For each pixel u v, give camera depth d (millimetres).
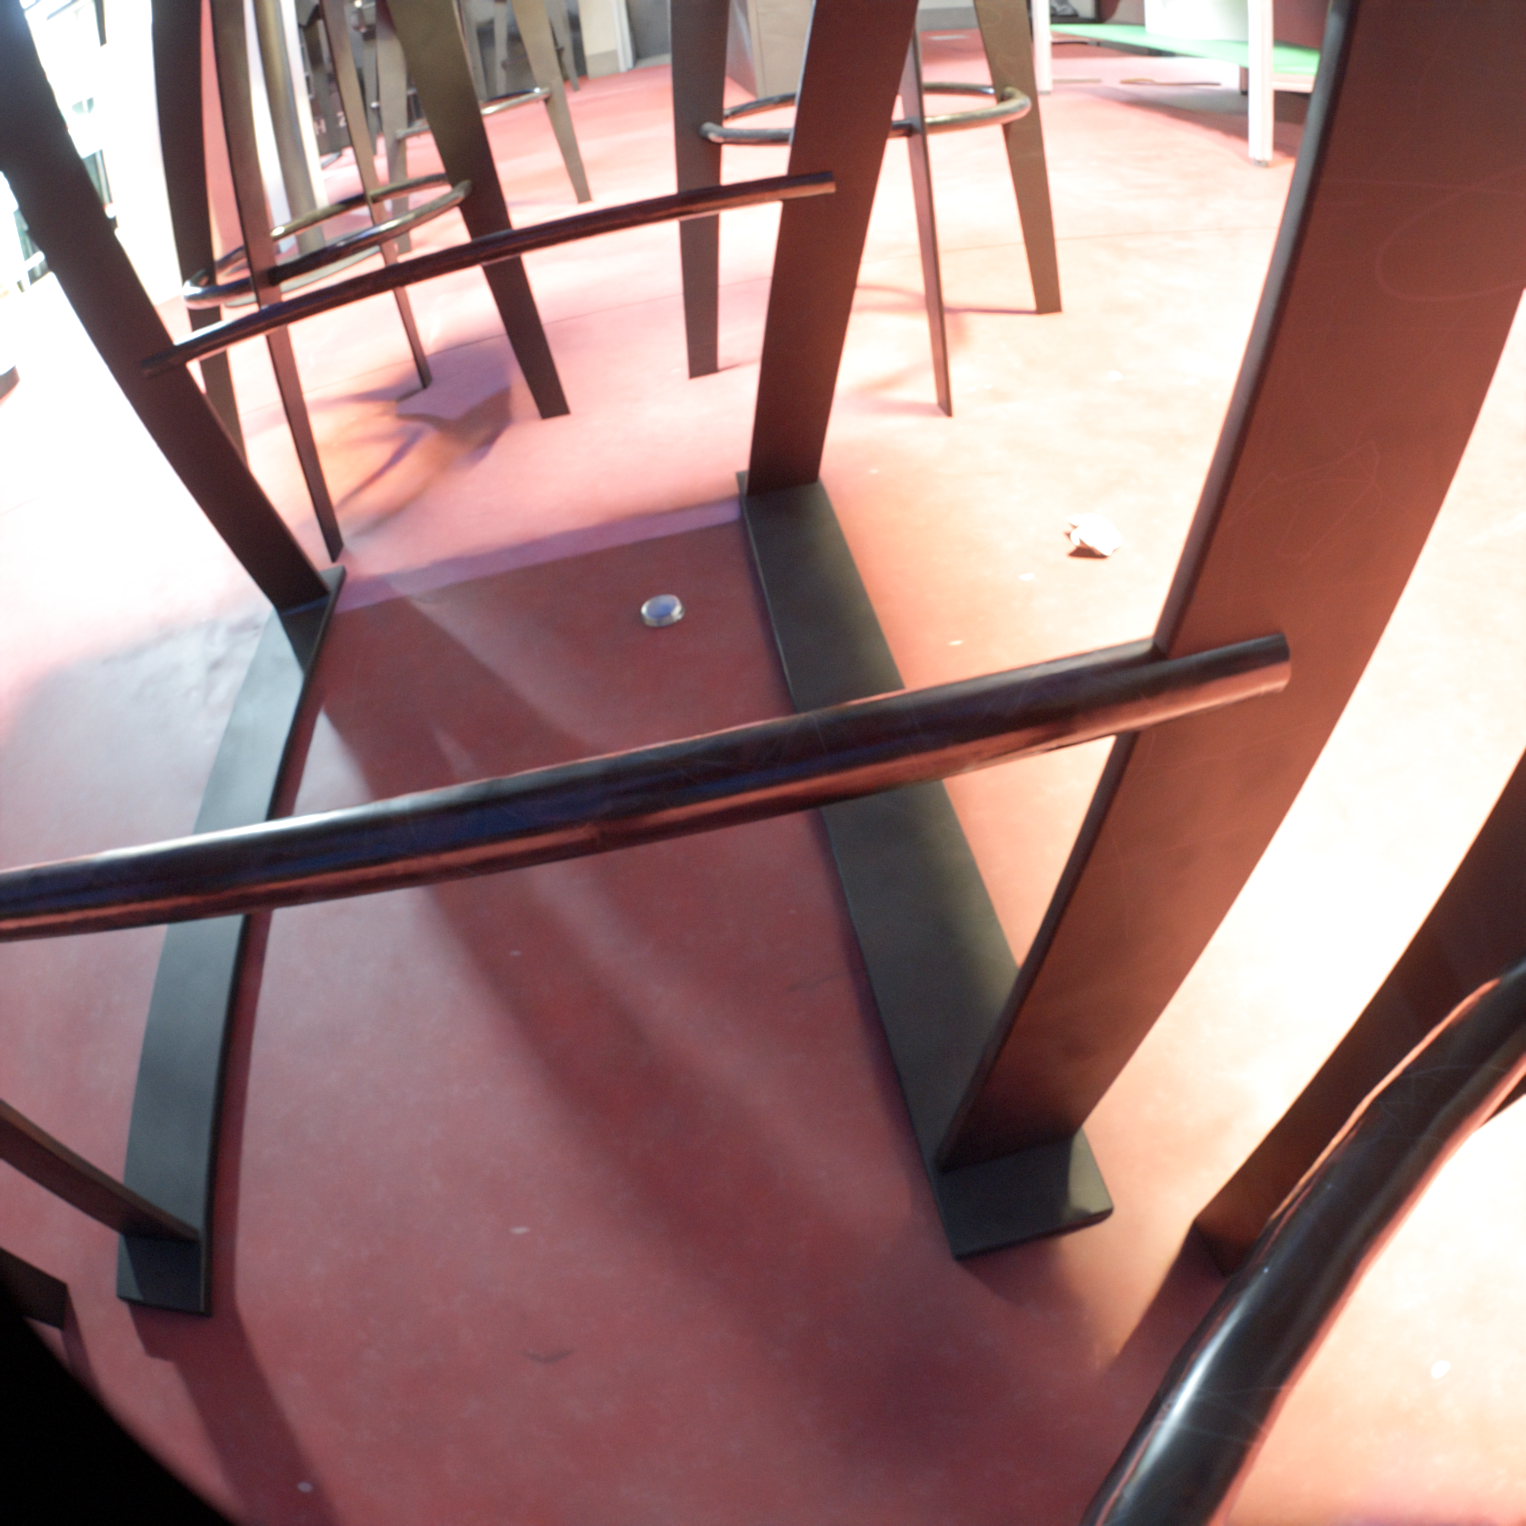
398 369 1241
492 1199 382
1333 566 227
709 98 891
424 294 1542
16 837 566
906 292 1237
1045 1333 326
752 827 561
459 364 1214
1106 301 1174
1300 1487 246
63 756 644
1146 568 726
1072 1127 383
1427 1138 122
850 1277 354
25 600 883
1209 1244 343
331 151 4932
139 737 659
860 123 669
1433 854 494
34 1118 372
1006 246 1379
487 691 673
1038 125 1000
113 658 756
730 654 685
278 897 202
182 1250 323
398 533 868
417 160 3309
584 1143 408
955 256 1351
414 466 980
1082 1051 339
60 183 491
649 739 624
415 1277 345
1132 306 1157
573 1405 302
